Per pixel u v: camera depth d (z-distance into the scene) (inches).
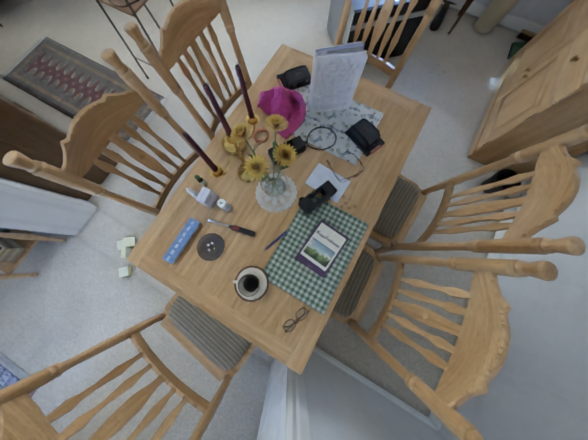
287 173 35.40
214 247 32.84
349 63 28.88
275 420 28.75
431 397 20.02
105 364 56.09
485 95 72.39
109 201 66.64
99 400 54.22
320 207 33.79
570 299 39.05
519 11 74.31
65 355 56.81
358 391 44.95
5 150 45.54
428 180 65.83
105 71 78.16
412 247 37.39
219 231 33.40
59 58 80.09
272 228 33.32
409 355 54.96
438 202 64.14
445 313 57.05
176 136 71.46
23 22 85.12
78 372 55.80
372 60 46.59
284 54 41.14
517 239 21.48
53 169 23.53
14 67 79.59
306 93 38.92
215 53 79.23
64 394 54.70
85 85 76.90
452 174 66.10
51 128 50.55
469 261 23.37
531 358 39.87
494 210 28.45
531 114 48.96
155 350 56.59
